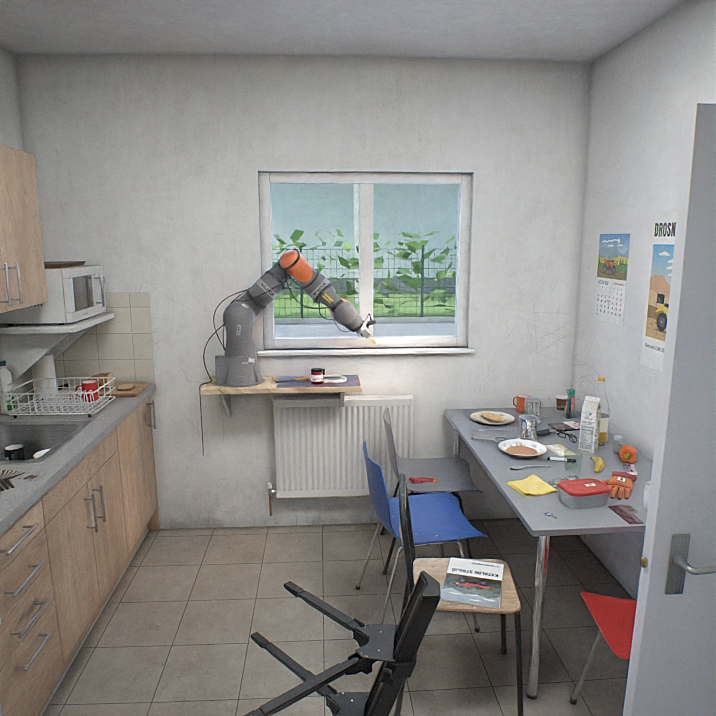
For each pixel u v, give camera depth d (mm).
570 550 3312
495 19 2592
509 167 3295
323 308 3164
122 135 3128
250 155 3192
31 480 2015
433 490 2998
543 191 3333
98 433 2520
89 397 2922
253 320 3184
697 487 1279
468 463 3404
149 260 3264
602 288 3141
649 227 2676
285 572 3104
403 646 1272
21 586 1821
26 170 2497
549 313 3473
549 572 3092
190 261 3280
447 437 3580
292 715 2149
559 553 3281
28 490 1935
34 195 2570
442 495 2933
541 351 3515
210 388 3141
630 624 1953
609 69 3006
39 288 2614
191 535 3494
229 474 3535
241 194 3229
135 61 3061
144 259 3261
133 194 3191
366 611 2773
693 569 1253
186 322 3344
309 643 2547
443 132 3235
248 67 3105
